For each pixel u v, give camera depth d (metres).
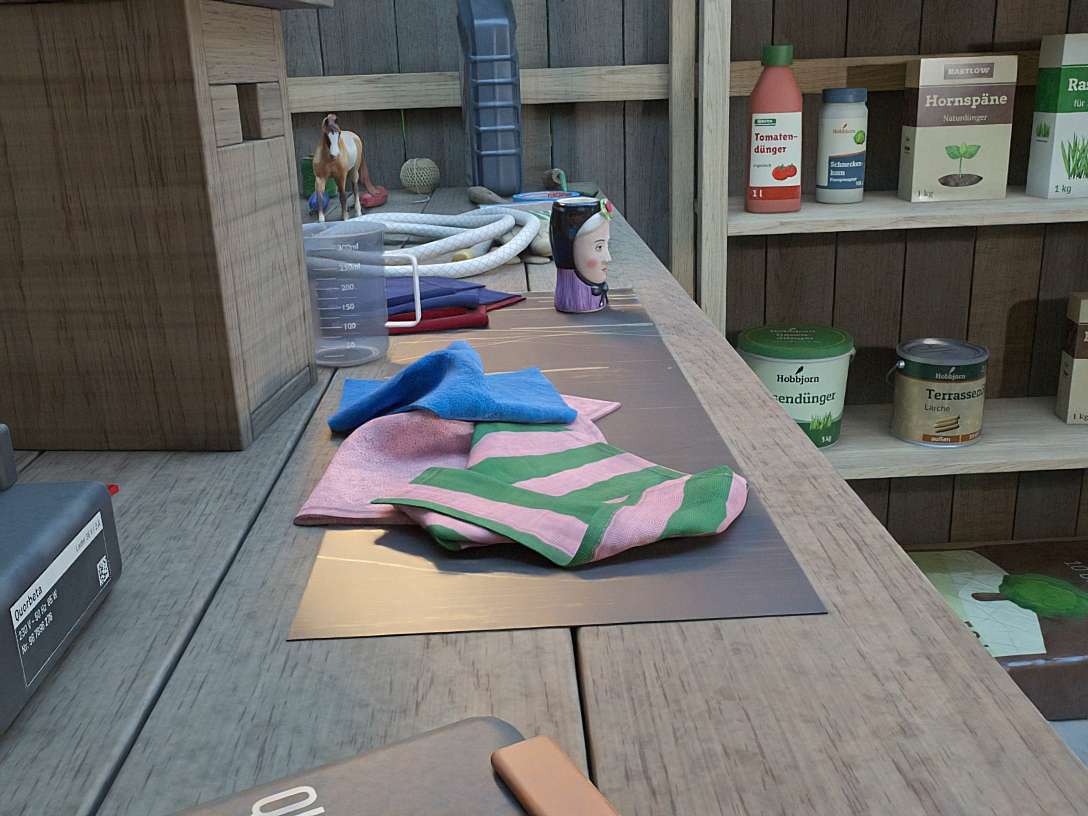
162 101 0.540
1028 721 0.331
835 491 0.512
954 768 0.310
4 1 0.525
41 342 0.587
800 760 0.316
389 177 1.982
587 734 0.352
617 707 0.345
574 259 0.885
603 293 0.901
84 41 0.535
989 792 0.299
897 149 2.004
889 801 0.297
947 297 2.094
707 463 0.551
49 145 0.553
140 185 0.555
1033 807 0.293
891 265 2.071
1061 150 1.771
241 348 0.594
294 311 0.679
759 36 1.933
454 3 1.895
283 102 0.660
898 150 2.005
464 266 1.067
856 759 0.316
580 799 0.196
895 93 1.973
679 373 0.713
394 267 1.057
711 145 1.618
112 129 0.547
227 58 0.574
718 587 0.420
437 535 0.451
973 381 1.834
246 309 0.599
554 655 0.377
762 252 2.053
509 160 1.732
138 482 0.556
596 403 0.649
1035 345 2.132
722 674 0.362
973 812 0.292
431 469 0.521
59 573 0.372
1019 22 1.944
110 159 0.552
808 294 2.081
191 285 0.569
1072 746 1.725
